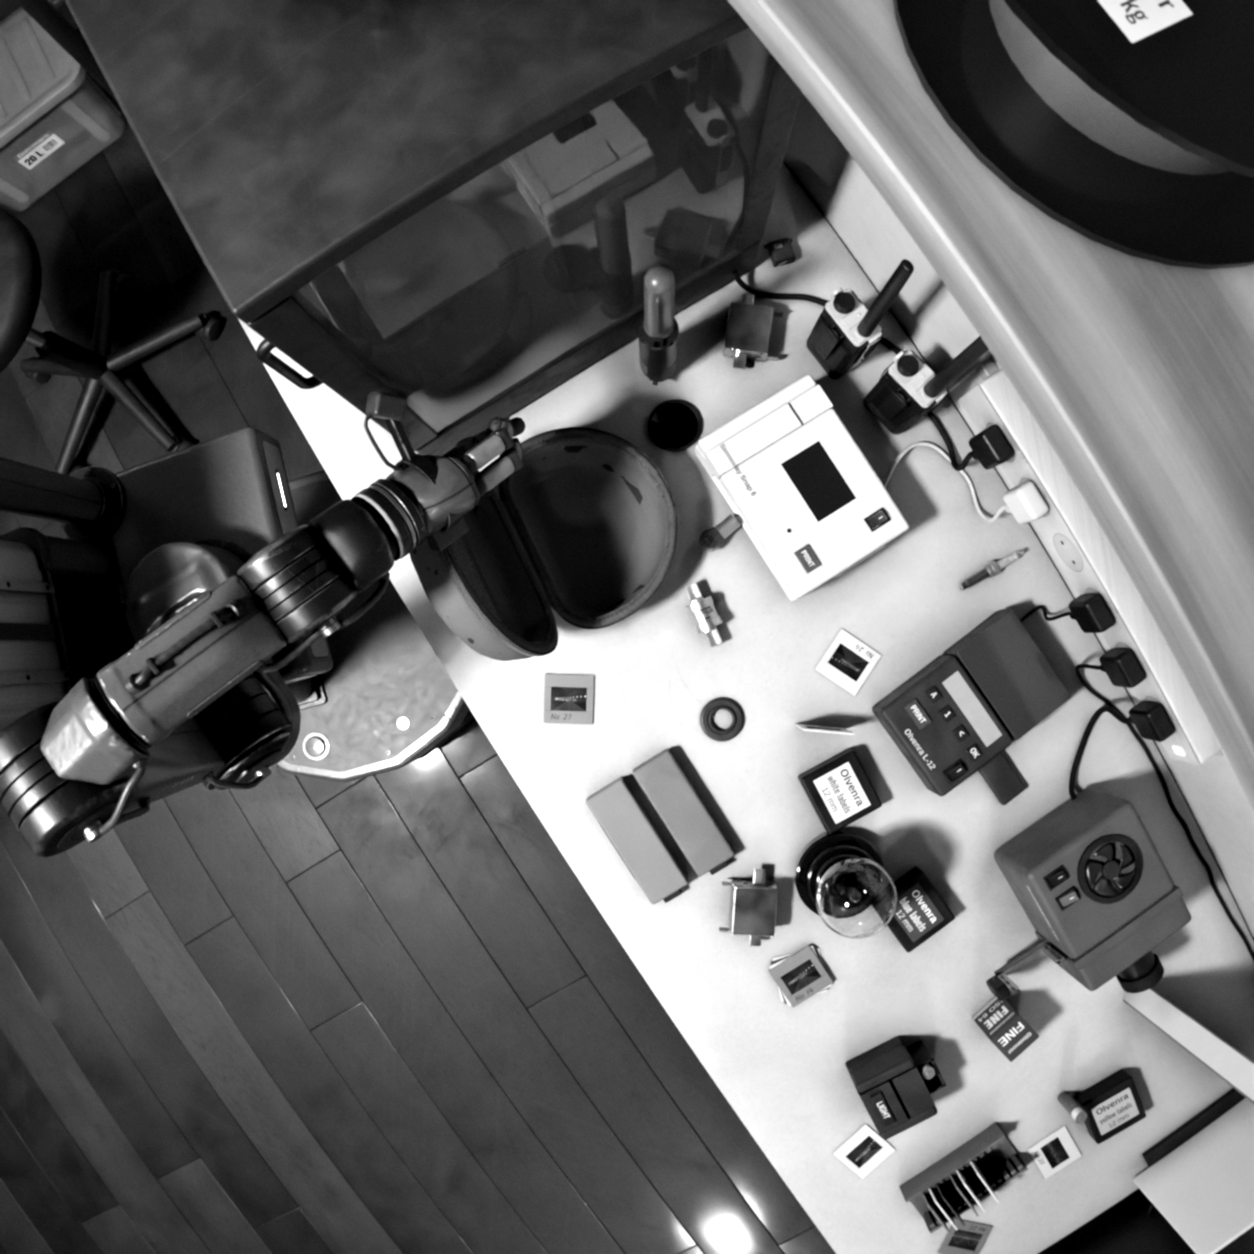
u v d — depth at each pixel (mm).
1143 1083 886
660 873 887
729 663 908
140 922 1713
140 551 938
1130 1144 885
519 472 894
